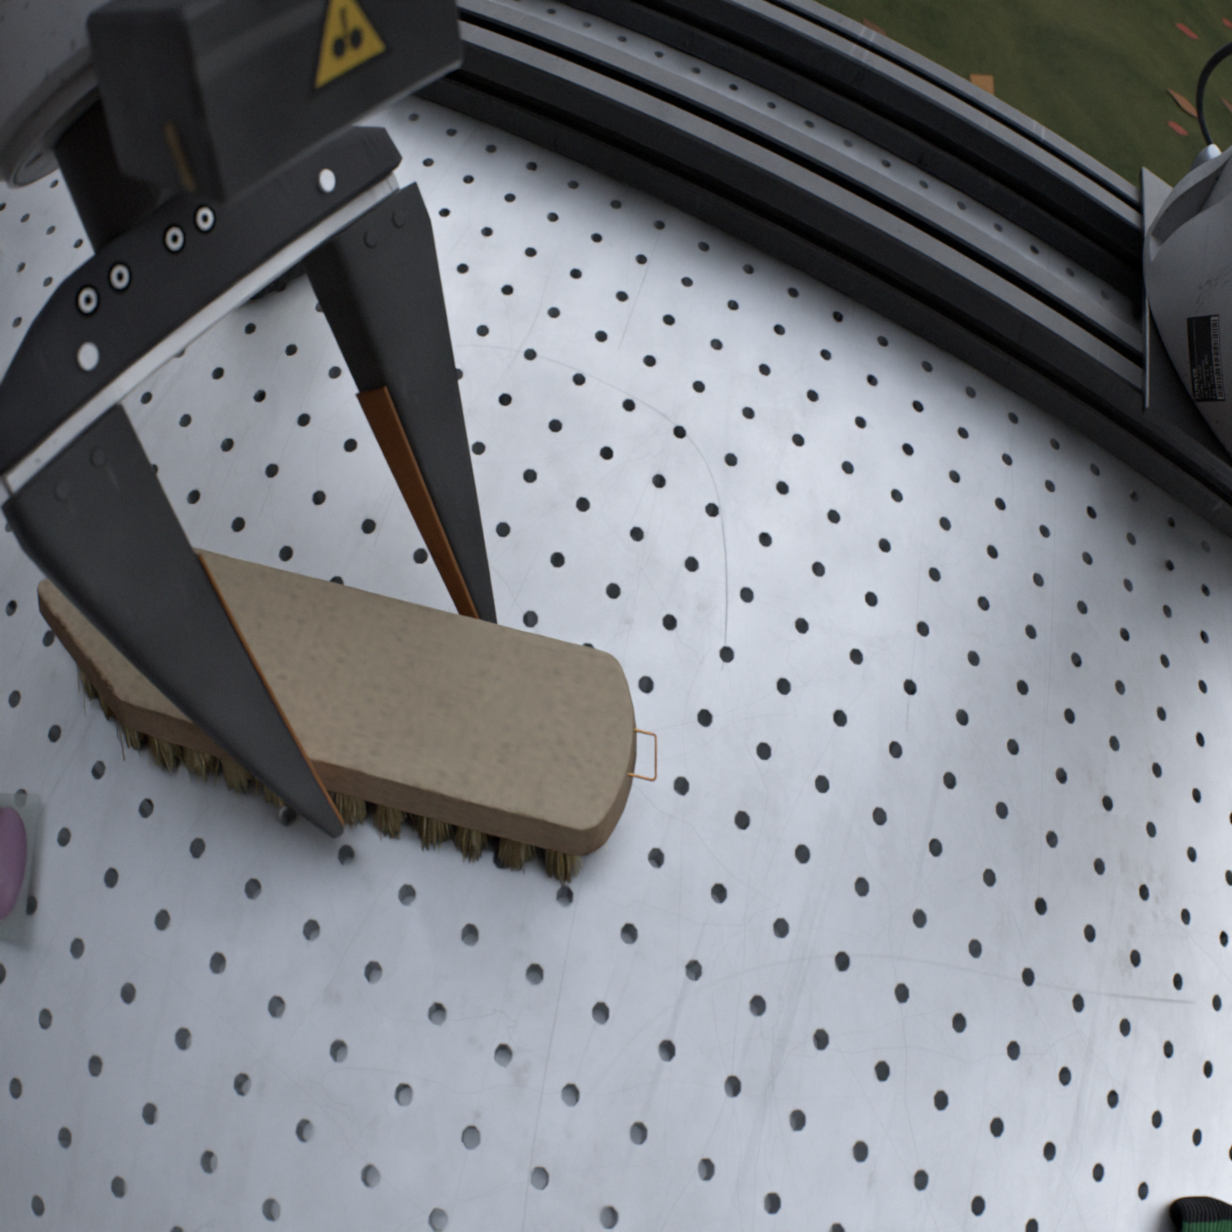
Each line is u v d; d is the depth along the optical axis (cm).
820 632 36.5
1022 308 40.3
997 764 35.1
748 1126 28.7
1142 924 33.0
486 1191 26.9
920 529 39.2
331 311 27.8
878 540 38.7
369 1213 26.2
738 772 33.7
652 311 42.4
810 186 41.6
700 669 35.2
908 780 34.4
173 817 30.3
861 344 43.3
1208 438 38.2
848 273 43.5
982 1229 27.8
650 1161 27.9
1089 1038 30.9
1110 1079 30.3
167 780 30.8
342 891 30.2
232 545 34.9
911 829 33.6
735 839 32.6
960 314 42.8
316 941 29.4
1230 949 32.8
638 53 51.1
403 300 28.0
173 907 29.1
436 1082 28.1
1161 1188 28.6
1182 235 38.6
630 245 44.1
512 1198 26.9
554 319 41.5
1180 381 39.5
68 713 31.2
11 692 31.2
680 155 43.1
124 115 15.1
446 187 44.4
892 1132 29.0
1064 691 36.9
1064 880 33.4
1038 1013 31.1
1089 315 41.0
